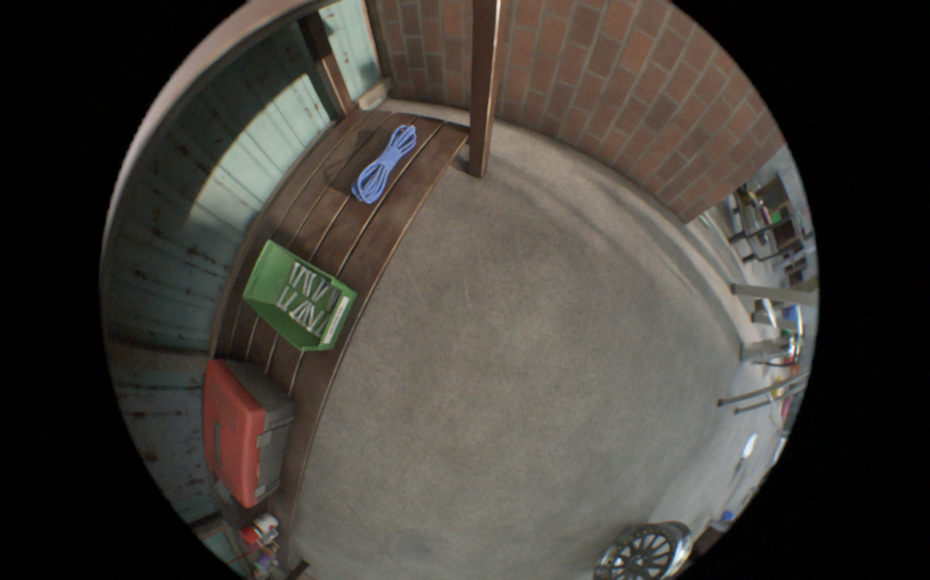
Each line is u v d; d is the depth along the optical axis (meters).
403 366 0.666
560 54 0.437
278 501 0.363
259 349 0.477
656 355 0.653
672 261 0.732
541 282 0.715
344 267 0.537
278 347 0.480
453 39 0.512
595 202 0.782
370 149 0.603
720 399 0.558
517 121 0.849
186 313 0.397
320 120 0.663
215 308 0.541
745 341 0.623
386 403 0.641
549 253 0.736
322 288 0.507
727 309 0.676
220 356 0.468
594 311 0.694
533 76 0.585
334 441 0.607
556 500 0.548
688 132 0.389
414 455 0.604
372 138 0.615
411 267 0.729
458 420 0.631
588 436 0.604
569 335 0.679
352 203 0.560
